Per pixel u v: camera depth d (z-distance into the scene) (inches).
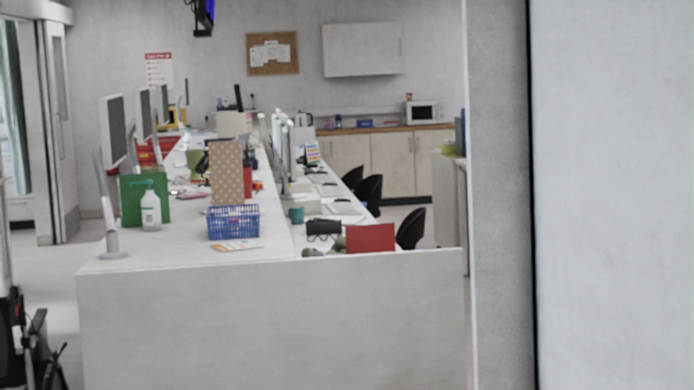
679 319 56.27
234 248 140.21
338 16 464.12
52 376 157.19
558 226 77.18
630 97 61.34
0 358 156.71
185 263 132.71
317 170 326.23
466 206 306.14
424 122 458.07
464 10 82.34
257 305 131.81
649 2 57.65
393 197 455.66
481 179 83.87
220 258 134.96
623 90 62.39
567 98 73.17
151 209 159.46
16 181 393.23
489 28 82.31
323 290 132.47
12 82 390.26
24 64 387.59
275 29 461.90
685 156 54.21
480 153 83.58
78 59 454.50
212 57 460.57
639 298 61.90
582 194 71.21
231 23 459.49
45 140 398.12
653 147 58.36
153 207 159.55
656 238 58.75
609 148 65.39
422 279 133.68
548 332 81.55
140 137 171.29
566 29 72.43
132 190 164.52
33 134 391.32
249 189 192.65
